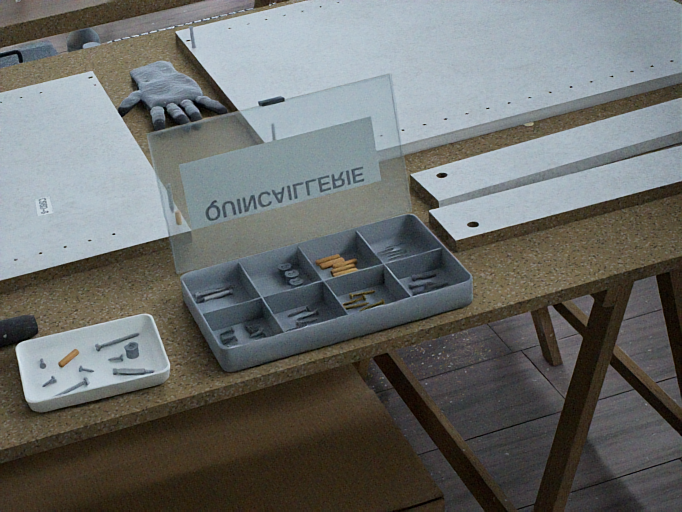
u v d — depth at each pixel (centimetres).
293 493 205.0
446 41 209.7
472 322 152.7
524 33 208.6
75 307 163.6
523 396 258.6
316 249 164.0
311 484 206.1
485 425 253.0
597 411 252.3
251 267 162.5
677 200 166.8
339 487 205.0
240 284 162.6
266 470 209.7
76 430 144.2
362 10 224.0
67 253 170.8
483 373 265.9
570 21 210.2
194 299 161.2
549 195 168.0
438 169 176.9
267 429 217.4
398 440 211.8
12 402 149.3
